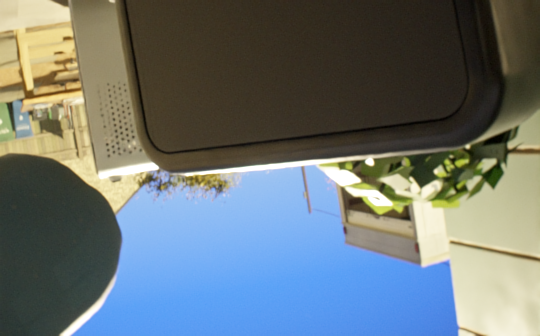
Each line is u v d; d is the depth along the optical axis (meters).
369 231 9.989
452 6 0.157
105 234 0.078
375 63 0.172
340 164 0.630
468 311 0.927
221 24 0.205
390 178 0.593
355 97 0.176
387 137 0.171
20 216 0.073
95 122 0.579
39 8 0.659
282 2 0.189
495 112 0.153
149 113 0.229
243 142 0.203
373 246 9.923
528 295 0.799
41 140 20.739
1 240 0.071
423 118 0.164
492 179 0.616
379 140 0.172
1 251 0.071
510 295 0.833
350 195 10.855
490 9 0.152
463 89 0.156
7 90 15.383
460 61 0.156
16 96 18.190
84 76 0.580
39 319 0.072
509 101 0.156
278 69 0.192
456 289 0.950
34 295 0.071
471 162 0.625
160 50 0.223
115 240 0.080
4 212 0.073
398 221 9.242
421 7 0.162
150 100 0.228
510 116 0.162
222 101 0.207
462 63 0.156
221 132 0.209
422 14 0.162
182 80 0.218
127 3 0.232
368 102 0.174
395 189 0.642
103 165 0.584
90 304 0.078
